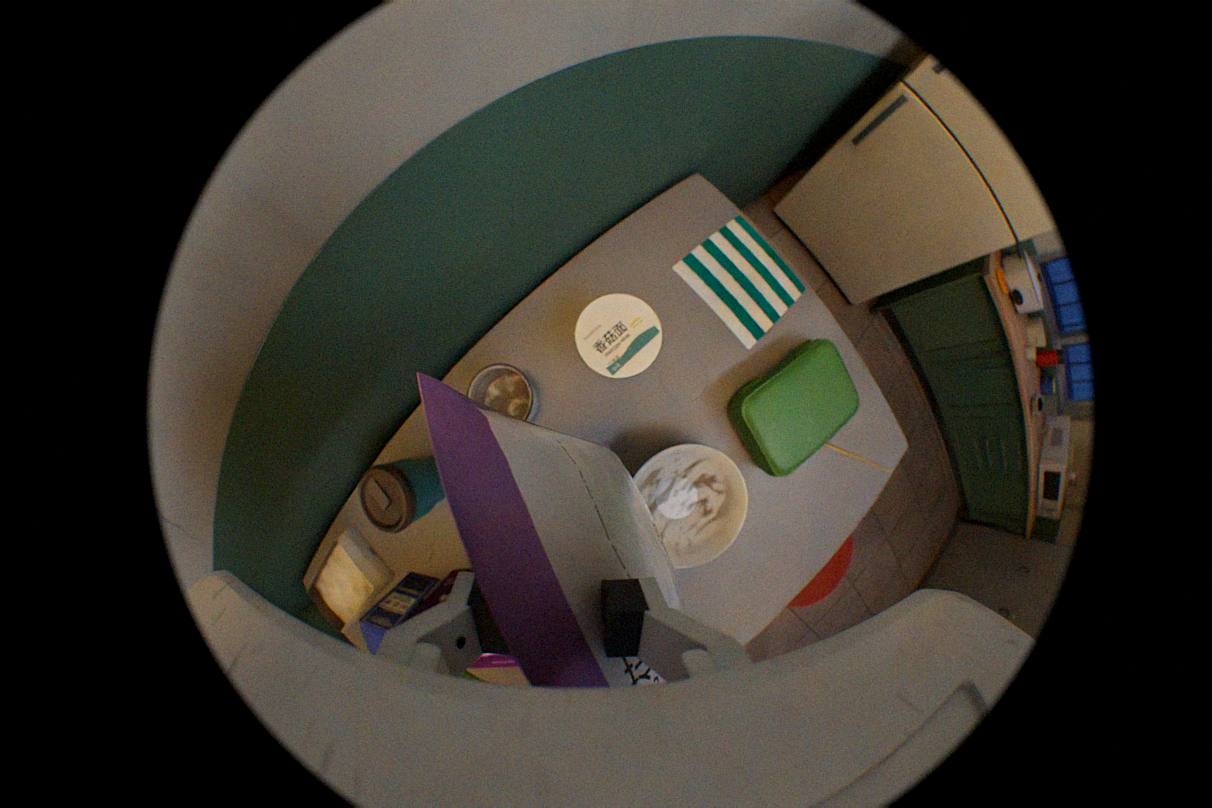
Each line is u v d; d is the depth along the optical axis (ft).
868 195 2.608
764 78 0.997
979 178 0.936
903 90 0.921
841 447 1.871
